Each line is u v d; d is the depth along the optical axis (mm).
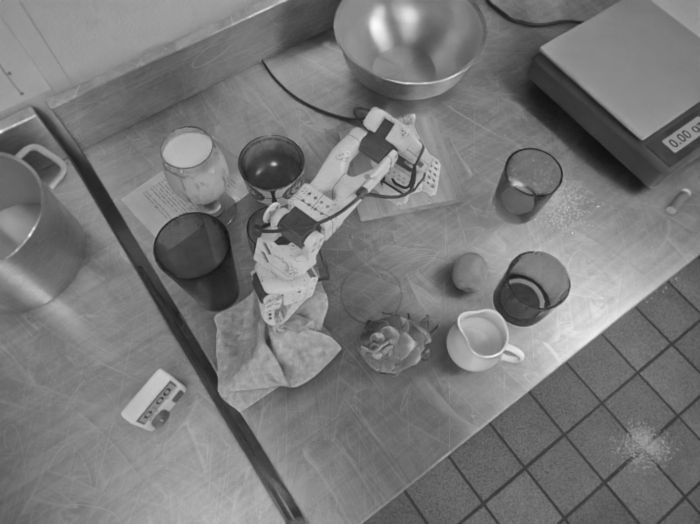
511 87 928
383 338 636
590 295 766
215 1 830
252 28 870
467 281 734
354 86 921
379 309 750
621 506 1476
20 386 696
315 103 904
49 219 680
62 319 735
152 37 812
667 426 1572
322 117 892
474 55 865
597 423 1569
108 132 857
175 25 820
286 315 646
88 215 804
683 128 816
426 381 709
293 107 899
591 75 839
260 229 552
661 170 790
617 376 1629
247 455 676
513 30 986
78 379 701
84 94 778
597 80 835
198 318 739
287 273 566
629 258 792
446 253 790
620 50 863
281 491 1291
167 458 662
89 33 748
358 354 723
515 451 1531
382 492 651
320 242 543
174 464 659
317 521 636
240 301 751
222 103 900
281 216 540
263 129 879
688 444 1549
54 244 696
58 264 715
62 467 655
